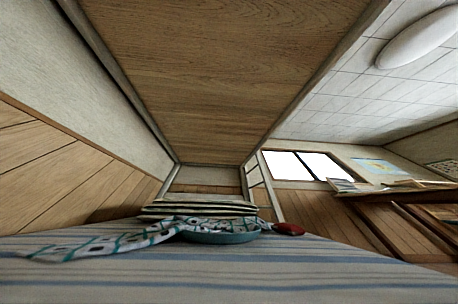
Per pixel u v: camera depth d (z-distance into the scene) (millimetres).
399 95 1445
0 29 245
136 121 679
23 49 276
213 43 398
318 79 464
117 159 581
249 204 514
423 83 1303
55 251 153
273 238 270
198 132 884
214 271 130
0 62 250
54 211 373
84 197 456
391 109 1646
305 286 112
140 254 162
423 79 1264
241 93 570
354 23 346
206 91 566
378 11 302
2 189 274
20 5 263
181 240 231
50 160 347
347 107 1637
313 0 310
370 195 1041
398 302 95
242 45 401
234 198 1131
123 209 677
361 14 330
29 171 310
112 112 522
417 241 986
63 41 339
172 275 118
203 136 932
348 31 361
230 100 609
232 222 351
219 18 345
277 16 338
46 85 319
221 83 527
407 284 120
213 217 440
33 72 295
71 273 114
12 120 273
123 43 406
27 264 127
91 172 468
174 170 1352
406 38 938
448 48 1021
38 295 87
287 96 577
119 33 382
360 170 1761
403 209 1202
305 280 121
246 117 721
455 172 1722
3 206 279
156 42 400
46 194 349
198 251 180
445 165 1805
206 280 114
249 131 852
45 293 89
